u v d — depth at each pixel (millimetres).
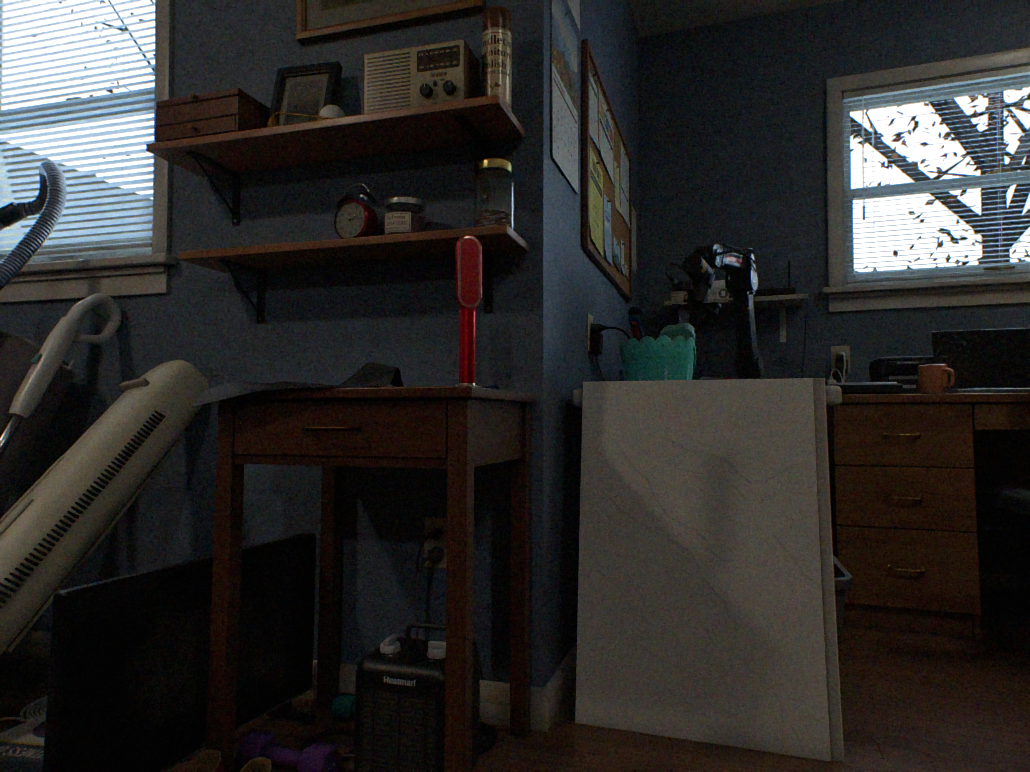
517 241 1452
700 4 2954
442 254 1560
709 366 3027
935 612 2180
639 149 3171
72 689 1096
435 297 1611
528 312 1540
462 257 1218
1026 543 2557
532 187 1552
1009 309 2704
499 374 1553
